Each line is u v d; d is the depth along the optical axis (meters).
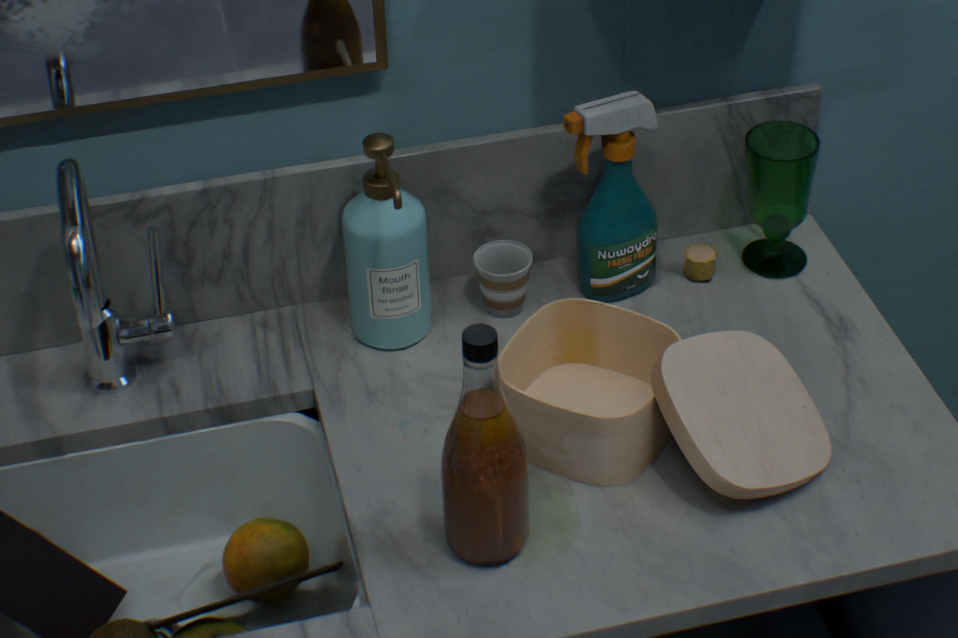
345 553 1.564
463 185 1.762
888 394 1.658
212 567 1.693
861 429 1.619
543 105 1.758
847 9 1.790
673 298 1.785
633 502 1.548
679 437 1.515
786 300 1.779
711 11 1.749
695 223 1.866
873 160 1.908
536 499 1.553
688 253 1.801
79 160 1.656
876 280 2.005
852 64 1.830
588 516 1.535
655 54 1.760
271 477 1.709
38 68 1.569
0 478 1.639
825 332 1.736
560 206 1.808
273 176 1.699
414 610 1.451
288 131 1.698
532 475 1.578
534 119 1.764
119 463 1.665
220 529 1.721
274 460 1.701
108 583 1.617
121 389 1.683
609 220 1.729
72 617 1.600
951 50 1.854
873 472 1.573
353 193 1.733
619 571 1.481
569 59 1.737
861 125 1.877
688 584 1.468
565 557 1.496
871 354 1.707
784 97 1.806
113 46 1.577
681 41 1.759
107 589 1.616
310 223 1.739
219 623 1.555
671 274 1.818
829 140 1.877
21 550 1.588
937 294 2.043
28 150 1.637
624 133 1.691
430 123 1.735
